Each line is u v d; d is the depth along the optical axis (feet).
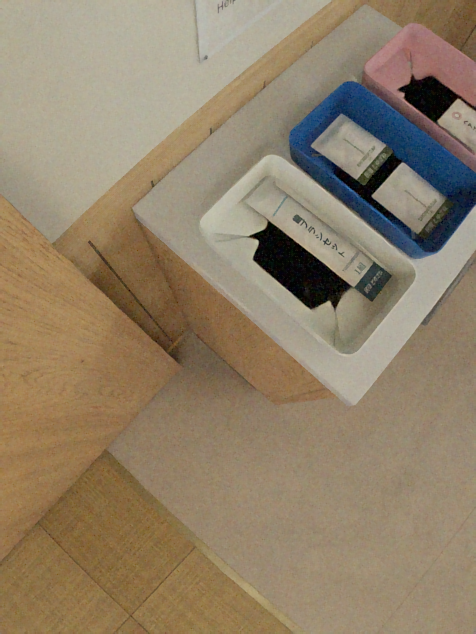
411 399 4.355
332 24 1.906
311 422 4.288
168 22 1.117
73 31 0.904
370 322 1.619
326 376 1.582
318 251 1.639
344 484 4.157
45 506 3.726
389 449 4.239
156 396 4.314
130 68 1.140
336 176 1.757
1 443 1.809
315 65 1.895
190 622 3.830
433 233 1.711
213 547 3.999
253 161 1.771
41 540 3.964
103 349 2.072
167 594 3.885
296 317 1.503
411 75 1.891
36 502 3.285
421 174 1.771
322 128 1.808
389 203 1.703
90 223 1.516
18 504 2.840
